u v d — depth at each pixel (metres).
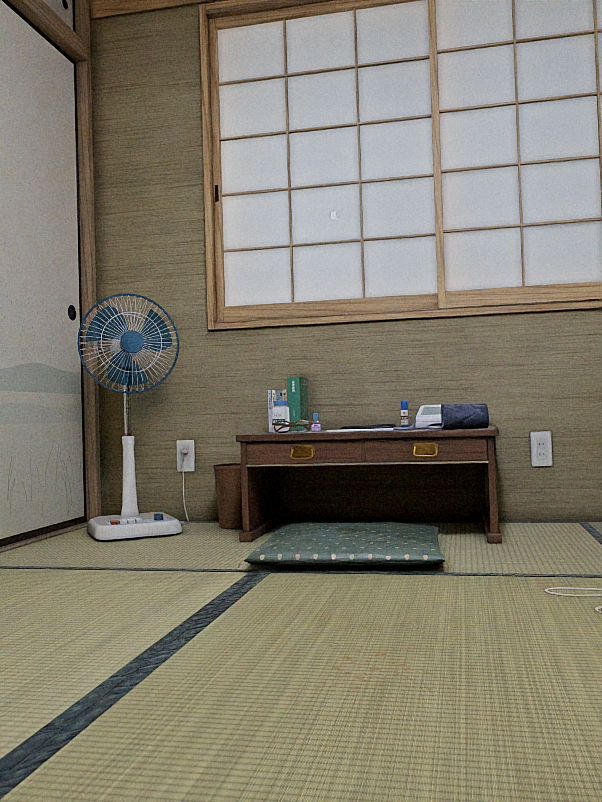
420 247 2.718
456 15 2.675
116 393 2.913
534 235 2.605
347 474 2.714
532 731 0.898
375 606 1.503
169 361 2.868
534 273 2.602
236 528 2.604
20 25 2.551
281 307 2.799
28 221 2.557
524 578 1.712
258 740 0.896
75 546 2.343
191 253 2.857
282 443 2.312
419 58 2.716
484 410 2.214
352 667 1.144
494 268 2.632
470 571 1.804
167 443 2.864
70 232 2.832
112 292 2.924
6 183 2.440
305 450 2.295
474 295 2.620
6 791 0.788
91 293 2.889
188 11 2.877
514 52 2.615
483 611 1.441
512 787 0.766
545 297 2.569
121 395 2.908
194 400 2.844
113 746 0.891
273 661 1.183
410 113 2.734
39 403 2.585
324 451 2.284
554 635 1.275
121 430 2.906
